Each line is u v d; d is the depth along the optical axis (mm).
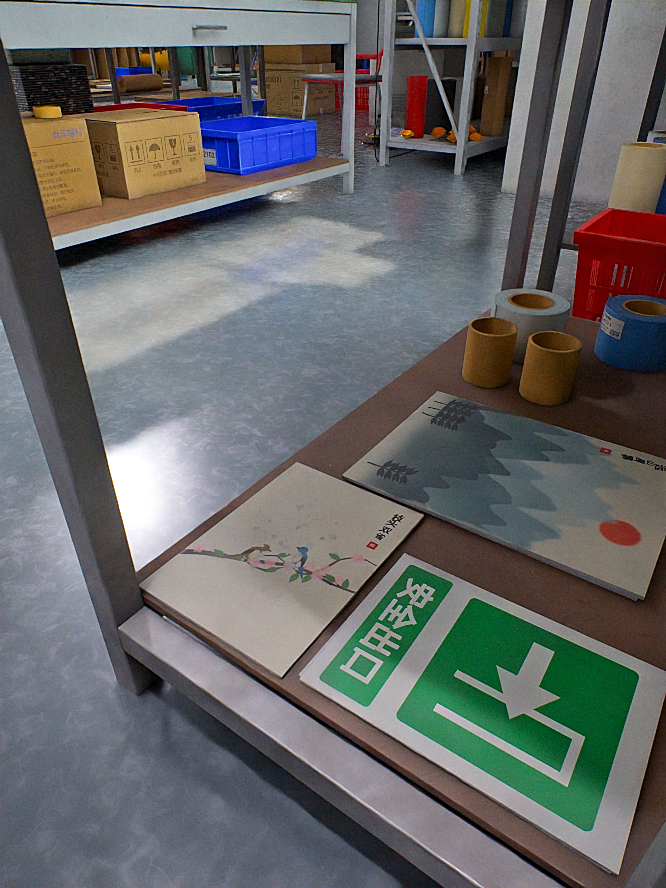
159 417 1285
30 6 1644
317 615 661
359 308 1798
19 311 469
